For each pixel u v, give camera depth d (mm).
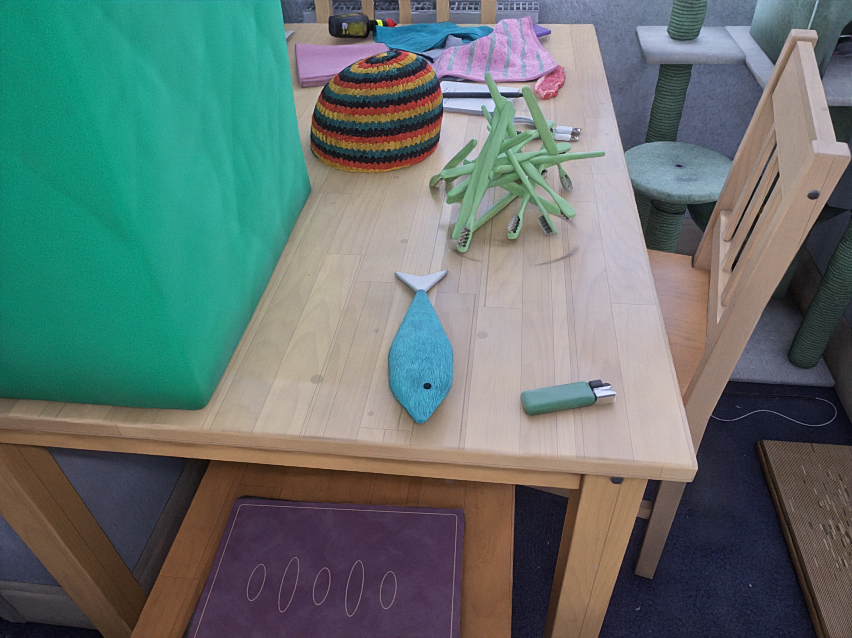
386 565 738
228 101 580
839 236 1581
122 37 416
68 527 780
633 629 1130
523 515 1308
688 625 1133
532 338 621
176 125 493
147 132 454
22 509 727
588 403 546
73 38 368
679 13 1315
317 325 645
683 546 1246
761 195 872
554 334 624
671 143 1379
